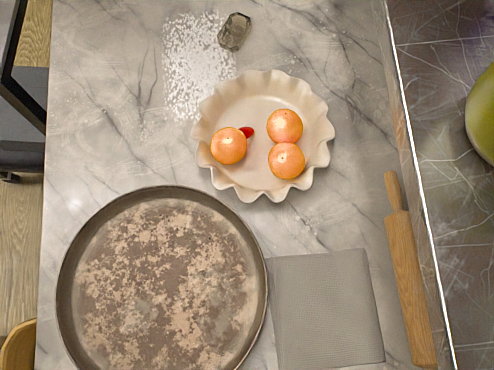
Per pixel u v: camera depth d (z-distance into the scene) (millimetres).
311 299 894
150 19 1089
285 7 1089
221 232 940
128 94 1035
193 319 893
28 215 1898
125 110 1024
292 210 950
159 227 946
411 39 370
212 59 1055
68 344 858
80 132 1012
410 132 349
